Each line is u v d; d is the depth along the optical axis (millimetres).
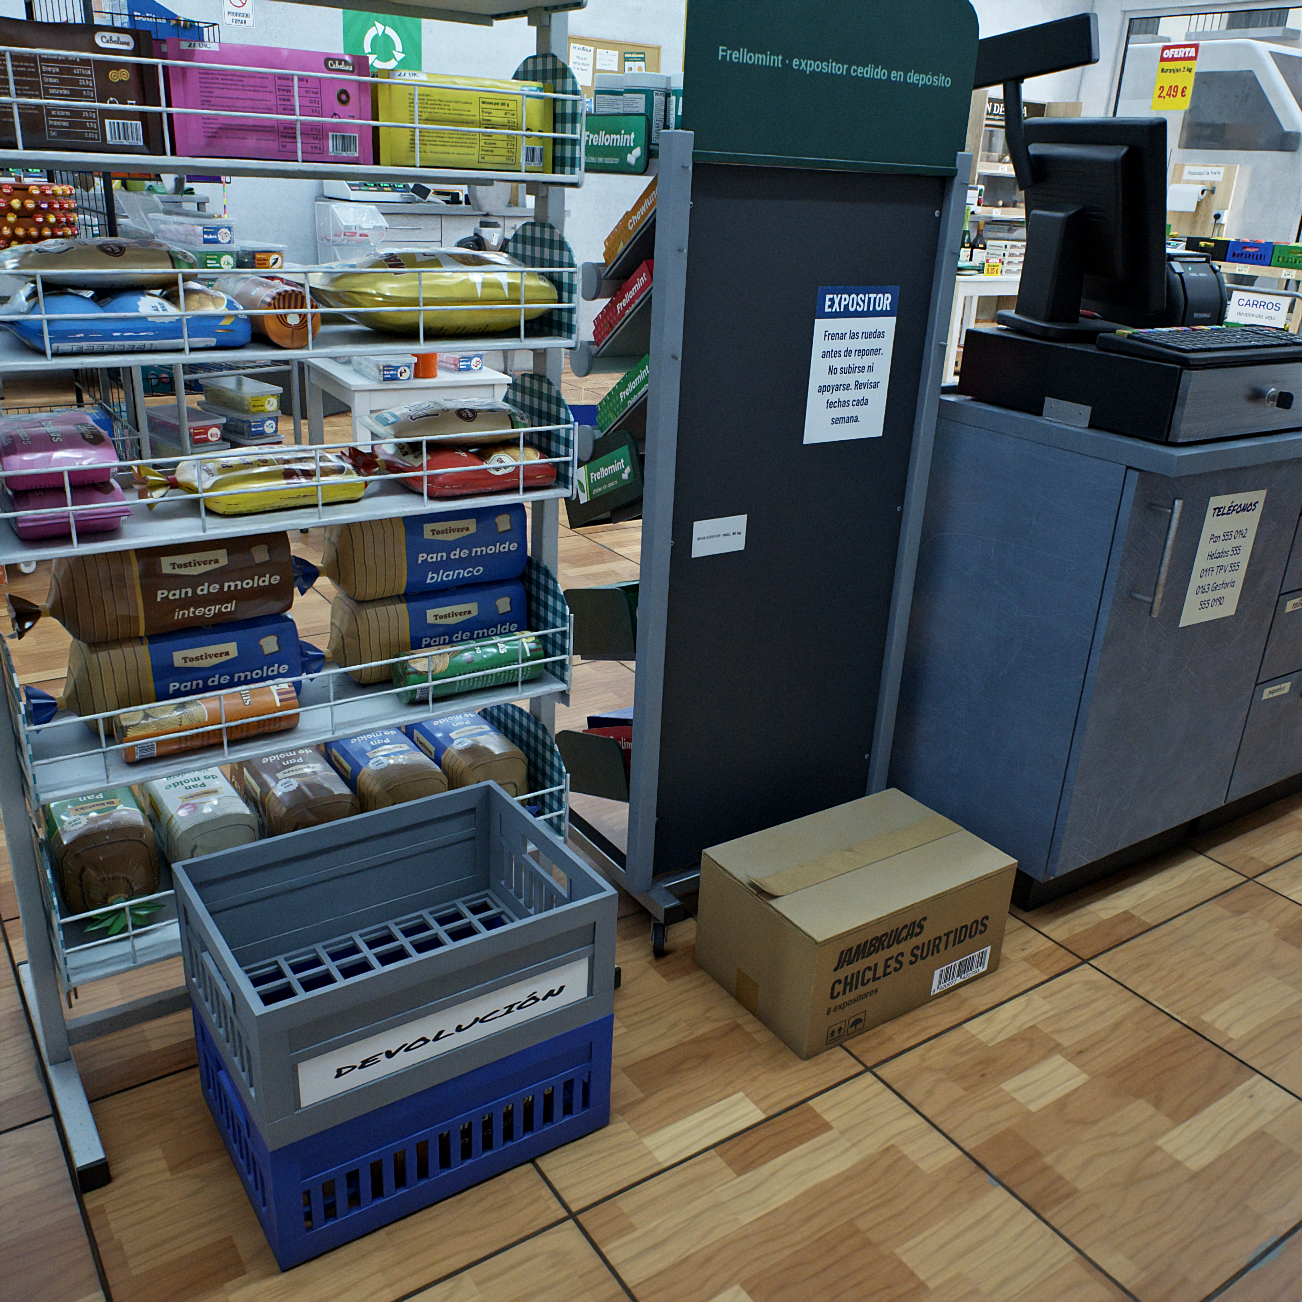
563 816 1666
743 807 1833
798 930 1526
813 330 1589
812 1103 1498
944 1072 1562
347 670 1397
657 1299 1226
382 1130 1245
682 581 1609
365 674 1525
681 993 1685
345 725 1442
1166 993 1740
